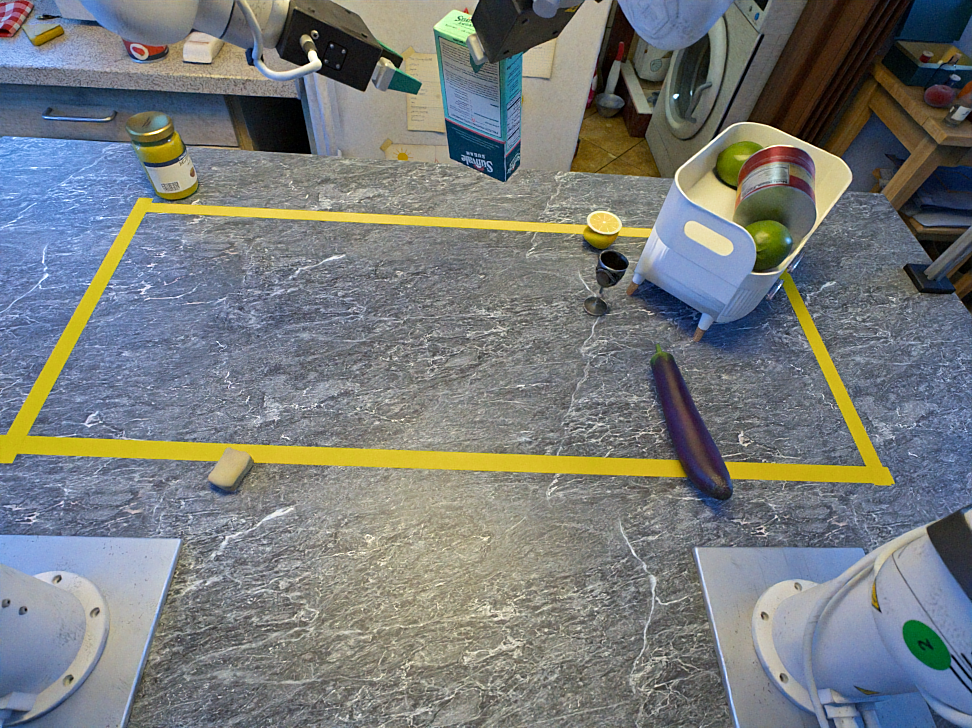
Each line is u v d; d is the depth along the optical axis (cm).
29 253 76.7
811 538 61.1
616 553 58.2
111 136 113.1
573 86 101.5
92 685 46.4
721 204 75.3
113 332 69.9
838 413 71.8
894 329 82.2
